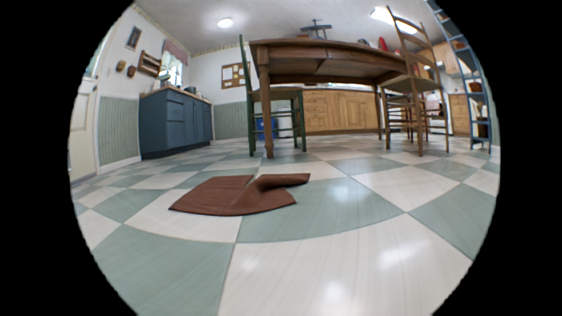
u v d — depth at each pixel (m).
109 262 0.085
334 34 3.137
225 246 0.231
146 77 1.709
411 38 0.588
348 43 0.936
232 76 3.469
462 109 1.622
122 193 0.431
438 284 0.064
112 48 0.639
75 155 0.416
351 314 0.090
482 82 0.308
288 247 0.229
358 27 2.616
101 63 0.561
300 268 0.180
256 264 0.192
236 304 0.117
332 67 1.179
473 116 1.244
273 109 3.646
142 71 1.555
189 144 2.442
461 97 1.556
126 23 0.638
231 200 0.416
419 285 0.085
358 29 2.708
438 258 0.106
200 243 0.232
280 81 1.680
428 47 0.586
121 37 0.713
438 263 0.098
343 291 0.128
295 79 1.687
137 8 0.644
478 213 0.114
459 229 0.125
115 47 0.697
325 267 0.176
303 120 1.202
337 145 1.514
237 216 0.338
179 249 0.204
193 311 0.089
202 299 0.113
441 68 2.131
